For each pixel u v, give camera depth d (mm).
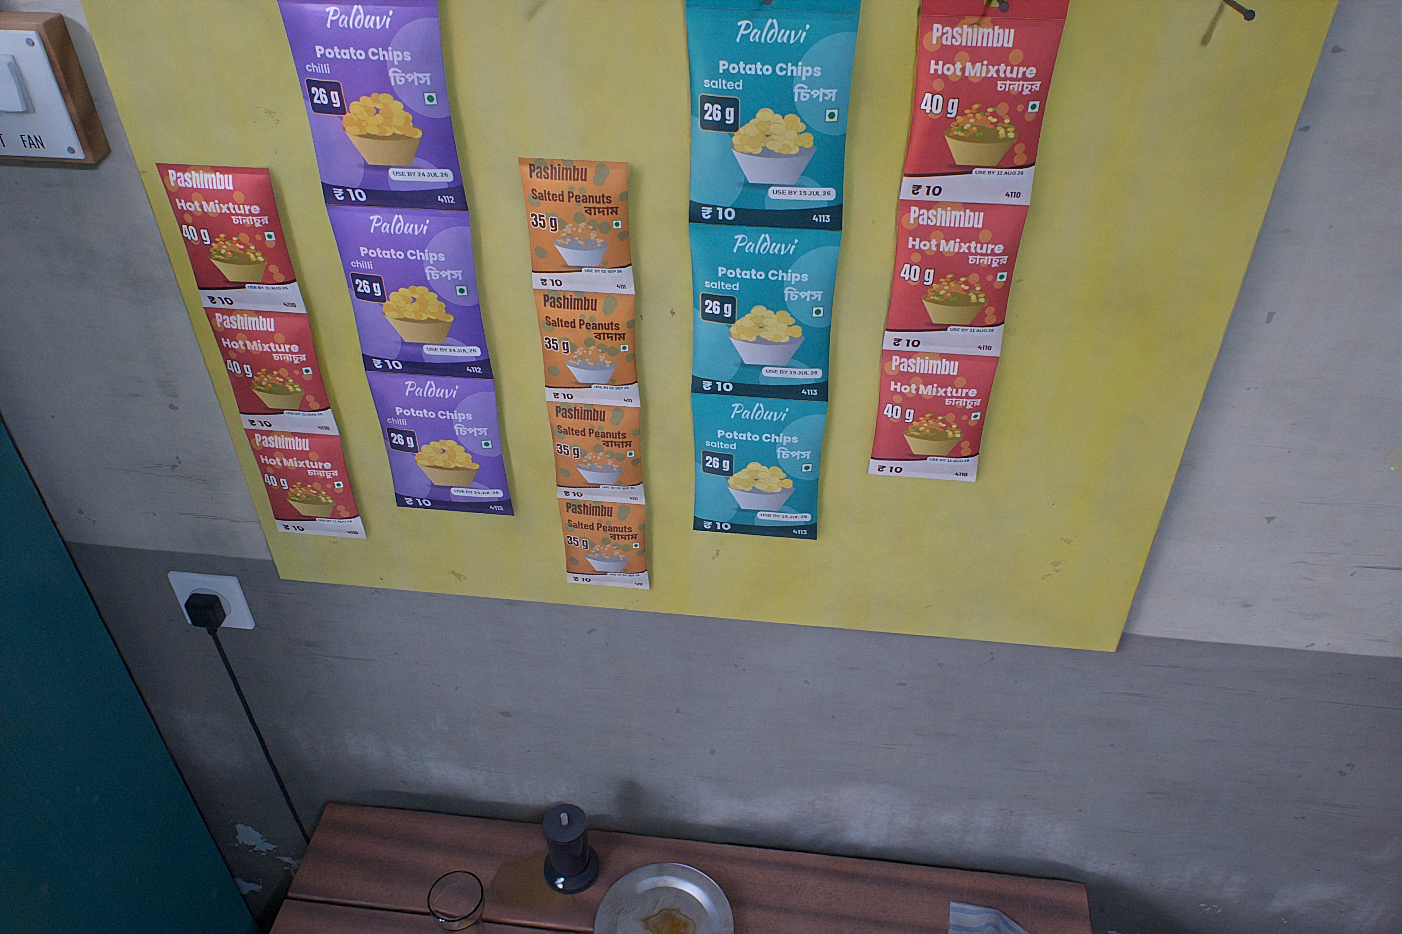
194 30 860
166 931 1469
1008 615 1149
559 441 1058
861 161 860
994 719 1282
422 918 1362
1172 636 1164
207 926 1574
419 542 1189
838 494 1075
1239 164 826
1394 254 873
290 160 921
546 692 1353
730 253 910
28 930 1198
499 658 1323
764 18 794
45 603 1187
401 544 1195
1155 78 794
